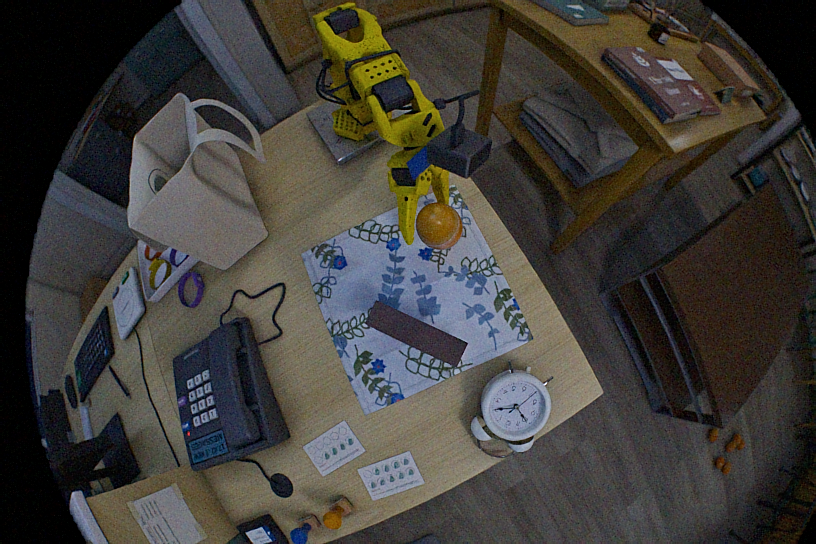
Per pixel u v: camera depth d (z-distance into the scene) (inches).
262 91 42.36
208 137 10.38
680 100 15.52
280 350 17.06
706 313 29.54
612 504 43.73
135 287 16.81
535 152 39.41
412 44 54.14
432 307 17.20
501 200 49.24
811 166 21.93
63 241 26.22
